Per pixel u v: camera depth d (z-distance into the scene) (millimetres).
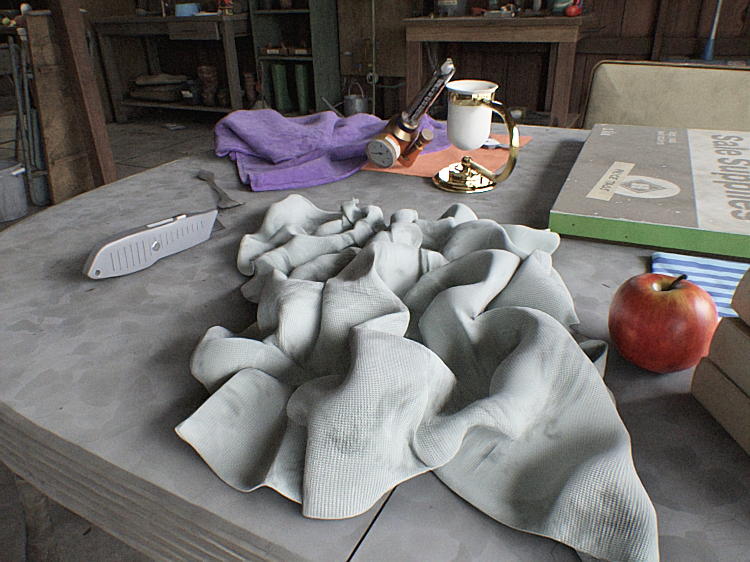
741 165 710
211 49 5118
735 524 282
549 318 363
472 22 3355
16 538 1198
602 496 274
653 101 1050
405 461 294
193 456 336
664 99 1038
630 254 562
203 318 479
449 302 394
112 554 1156
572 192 641
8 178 2855
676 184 654
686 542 274
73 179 3108
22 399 390
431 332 408
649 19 3528
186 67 5331
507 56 3994
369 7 4187
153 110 5542
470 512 294
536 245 540
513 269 427
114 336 459
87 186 3208
